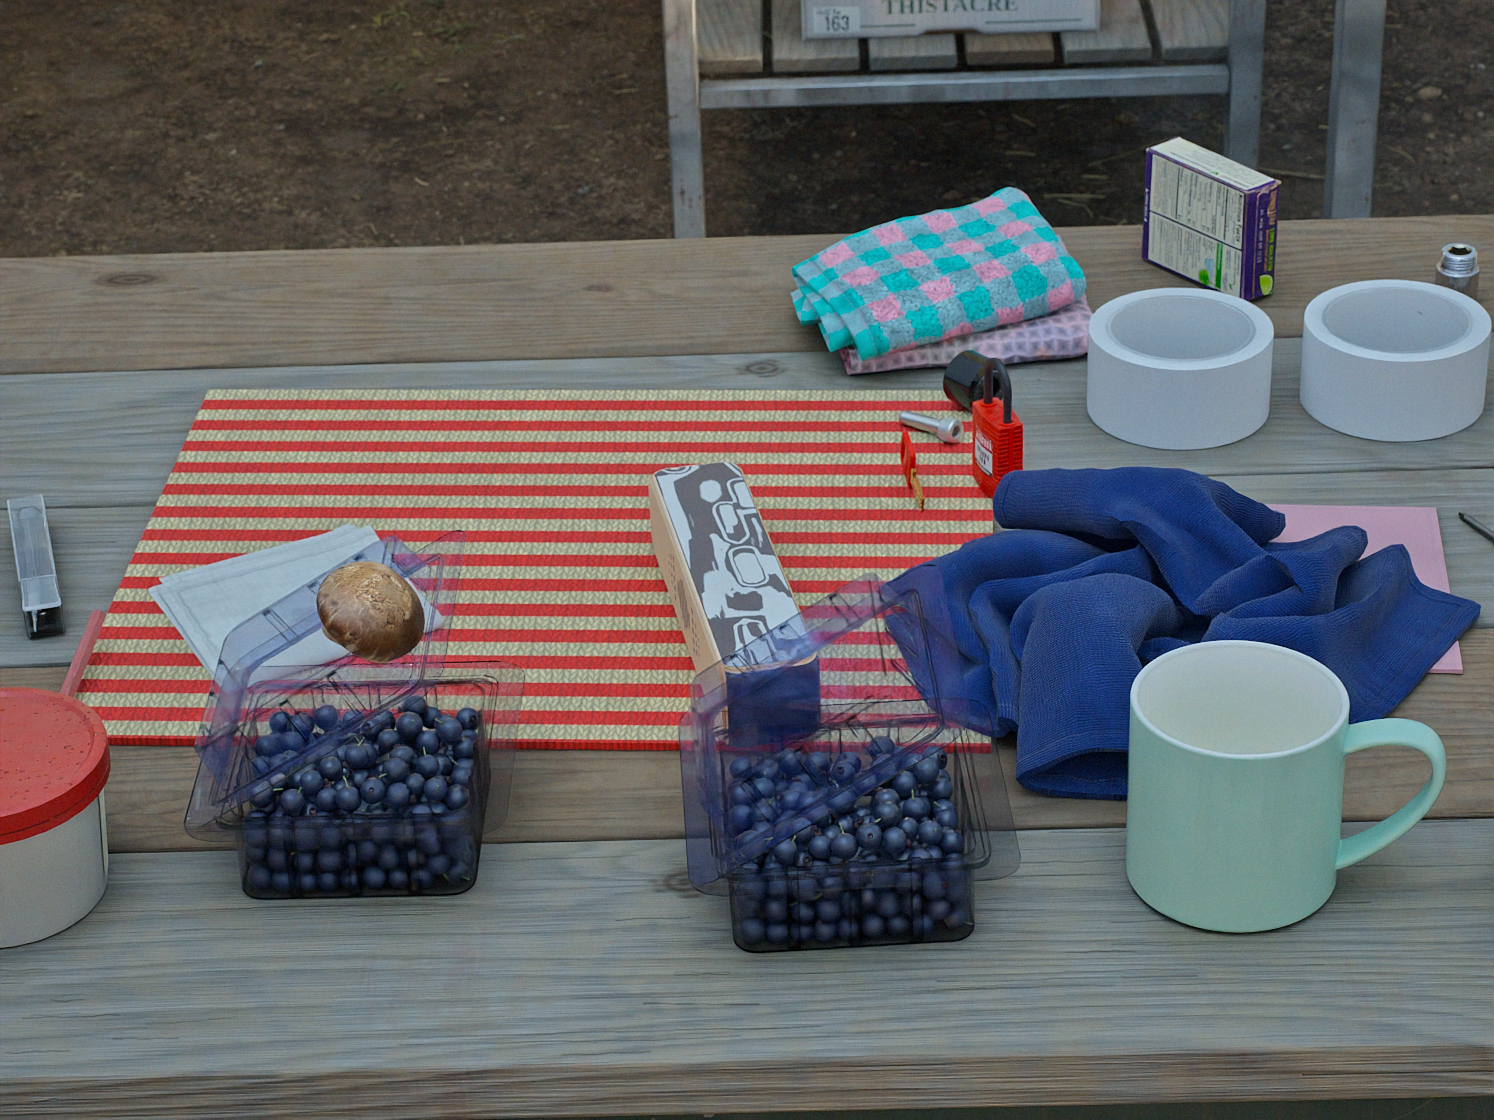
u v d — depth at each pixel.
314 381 1.860
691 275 1.964
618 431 1.785
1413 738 1.357
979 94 3.606
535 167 4.107
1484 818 1.456
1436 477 1.719
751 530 1.596
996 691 1.507
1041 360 1.851
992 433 1.685
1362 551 1.623
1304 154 4.058
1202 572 1.566
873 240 1.875
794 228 3.920
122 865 1.457
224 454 1.778
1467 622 1.580
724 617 1.527
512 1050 1.335
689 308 1.925
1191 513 1.571
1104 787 1.473
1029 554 1.578
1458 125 4.118
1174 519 1.574
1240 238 1.882
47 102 4.350
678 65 3.585
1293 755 1.339
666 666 1.576
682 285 1.952
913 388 1.827
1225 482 1.722
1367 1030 1.327
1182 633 1.579
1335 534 1.618
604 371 1.858
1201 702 1.426
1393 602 1.582
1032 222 1.877
